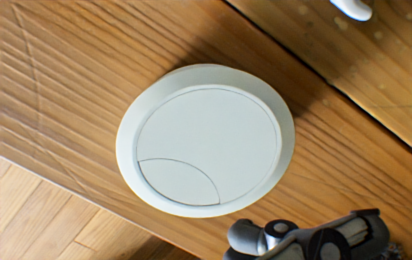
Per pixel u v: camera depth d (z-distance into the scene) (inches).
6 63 9.42
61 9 9.00
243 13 9.50
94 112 10.18
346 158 11.57
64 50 9.41
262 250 6.36
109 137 10.54
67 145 10.52
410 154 11.73
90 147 10.61
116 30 9.32
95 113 10.20
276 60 10.03
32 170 10.75
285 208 12.18
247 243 6.43
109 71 9.74
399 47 10.20
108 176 11.07
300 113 10.77
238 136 9.60
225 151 9.75
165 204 10.32
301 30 9.76
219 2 9.29
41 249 50.24
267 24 9.61
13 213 47.43
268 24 9.61
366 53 10.19
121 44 9.48
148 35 9.45
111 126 10.40
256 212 12.14
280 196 11.95
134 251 51.84
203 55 9.79
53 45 9.34
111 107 10.17
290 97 10.53
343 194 12.15
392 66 10.42
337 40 9.96
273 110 9.40
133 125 9.24
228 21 9.48
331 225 5.23
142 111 9.10
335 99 10.68
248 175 10.13
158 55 9.68
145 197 10.22
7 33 9.12
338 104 10.76
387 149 11.57
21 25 9.07
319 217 12.47
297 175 11.67
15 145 10.38
